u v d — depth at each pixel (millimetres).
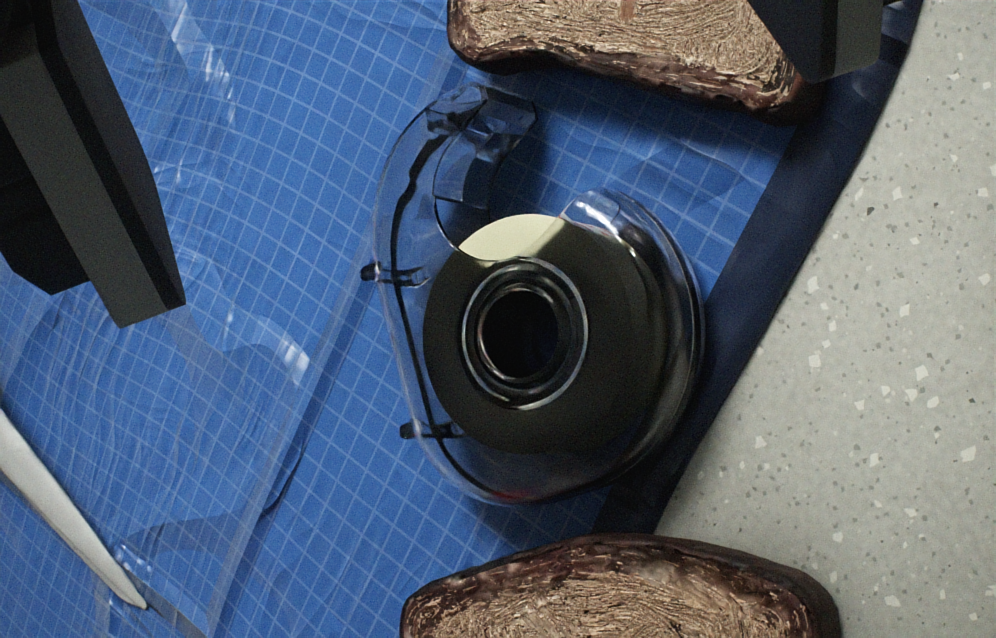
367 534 399
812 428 329
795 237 332
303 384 416
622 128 362
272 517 419
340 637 401
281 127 429
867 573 318
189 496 440
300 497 414
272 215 428
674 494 347
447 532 383
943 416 311
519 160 379
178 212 452
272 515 419
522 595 350
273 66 433
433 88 397
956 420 309
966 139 312
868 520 319
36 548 483
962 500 307
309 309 417
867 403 321
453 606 360
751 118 341
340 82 417
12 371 496
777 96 321
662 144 355
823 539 325
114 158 122
